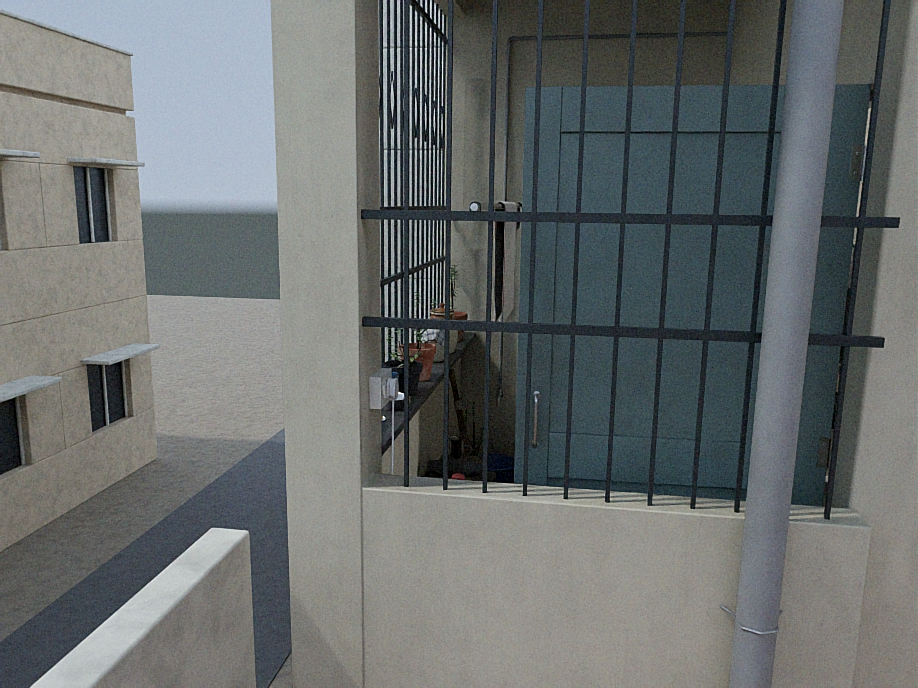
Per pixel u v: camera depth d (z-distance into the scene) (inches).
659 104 78.54
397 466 114.69
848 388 78.94
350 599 83.87
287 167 75.70
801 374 67.40
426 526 80.65
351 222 75.66
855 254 69.36
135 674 62.54
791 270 65.40
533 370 85.80
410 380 113.85
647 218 71.67
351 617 84.29
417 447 129.02
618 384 85.20
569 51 156.77
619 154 80.45
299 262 77.40
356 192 75.05
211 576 75.20
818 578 74.50
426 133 143.96
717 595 76.60
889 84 71.76
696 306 82.38
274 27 73.24
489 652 82.23
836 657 75.72
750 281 81.11
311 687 86.95
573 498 78.87
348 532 82.33
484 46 159.45
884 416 75.04
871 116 66.98
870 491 76.65
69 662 59.60
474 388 174.19
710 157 79.25
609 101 79.15
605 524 77.19
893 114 70.51
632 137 79.94
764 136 78.16
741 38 142.64
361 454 80.48
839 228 78.49
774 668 77.05
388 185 118.04
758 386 69.43
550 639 80.68
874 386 74.65
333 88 73.41
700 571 76.42
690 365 83.70
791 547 74.37
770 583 71.00
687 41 152.58
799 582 74.90
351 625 84.48
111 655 60.58
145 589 70.85
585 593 79.00
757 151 78.53
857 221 68.60
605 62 155.99
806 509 76.78
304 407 80.38
